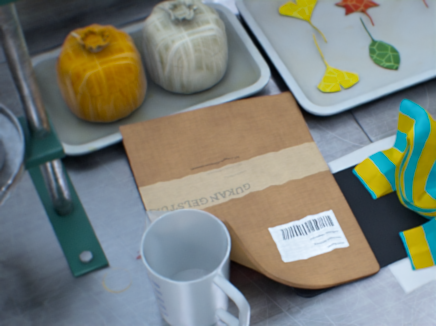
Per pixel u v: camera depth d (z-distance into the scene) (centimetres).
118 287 105.8
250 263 101.1
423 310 105.1
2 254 107.8
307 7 130.6
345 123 119.9
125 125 118.3
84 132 117.5
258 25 126.7
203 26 116.2
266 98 120.1
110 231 109.9
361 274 106.4
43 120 97.6
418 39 127.9
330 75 123.7
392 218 111.4
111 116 116.4
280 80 123.7
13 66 90.7
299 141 117.2
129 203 112.2
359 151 117.4
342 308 105.0
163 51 115.6
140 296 105.2
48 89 121.1
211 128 116.6
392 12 130.7
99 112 115.4
